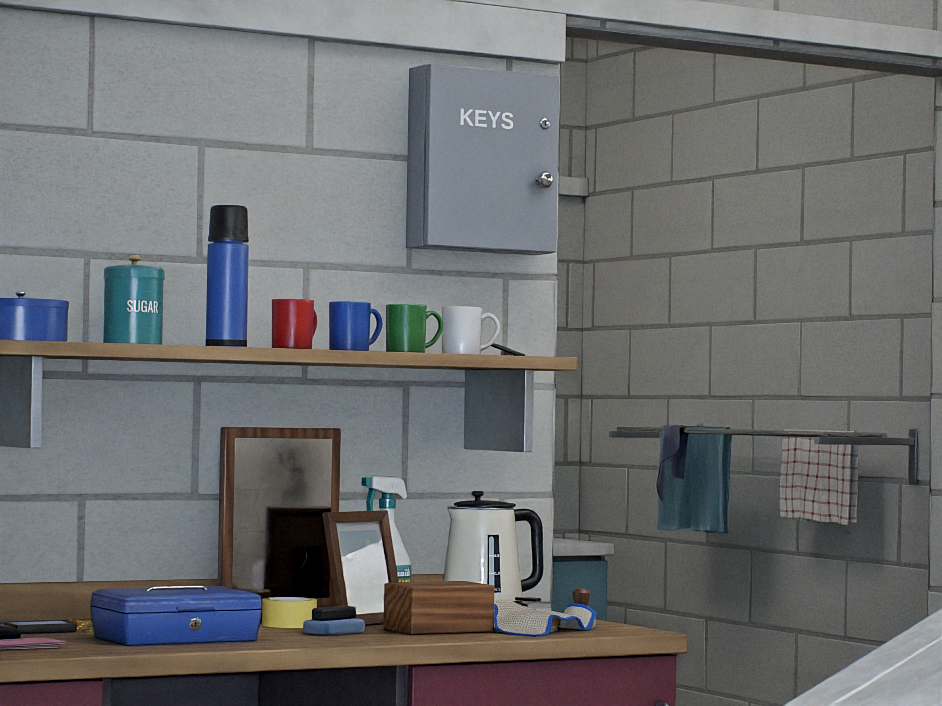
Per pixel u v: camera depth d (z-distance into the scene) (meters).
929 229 6.300
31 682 3.656
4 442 4.149
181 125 4.432
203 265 4.452
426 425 4.684
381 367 4.605
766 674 6.880
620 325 7.613
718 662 7.091
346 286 4.599
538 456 4.812
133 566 4.375
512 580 4.497
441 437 4.701
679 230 7.333
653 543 7.414
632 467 7.532
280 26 4.502
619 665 4.187
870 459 6.489
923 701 1.587
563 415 7.779
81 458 4.327
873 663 1.768
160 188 4.411
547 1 4.798
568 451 7.787
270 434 4.368
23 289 4.276
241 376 4.489
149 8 4.370
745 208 7.031
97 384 4.345
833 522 6.625
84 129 4.338
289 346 4.357
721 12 5.013
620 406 7.601
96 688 3.703
